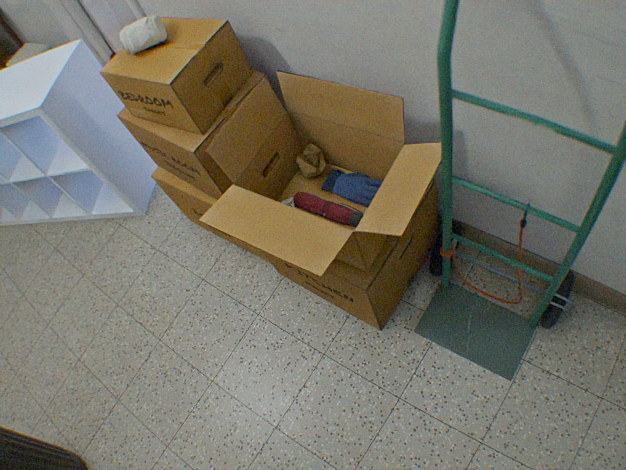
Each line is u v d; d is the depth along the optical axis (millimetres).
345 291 1344
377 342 1506
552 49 762
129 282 1905
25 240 2250
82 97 1641
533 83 865
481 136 1112
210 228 1858
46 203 2156
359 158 1319
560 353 1314
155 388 1628
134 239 2017
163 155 1493
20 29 2524
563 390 1256
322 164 1372
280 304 1669
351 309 1506
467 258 1452
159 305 1805
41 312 1965
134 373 1681
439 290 1530
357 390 1444
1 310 2052
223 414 1515
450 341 1435
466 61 933
